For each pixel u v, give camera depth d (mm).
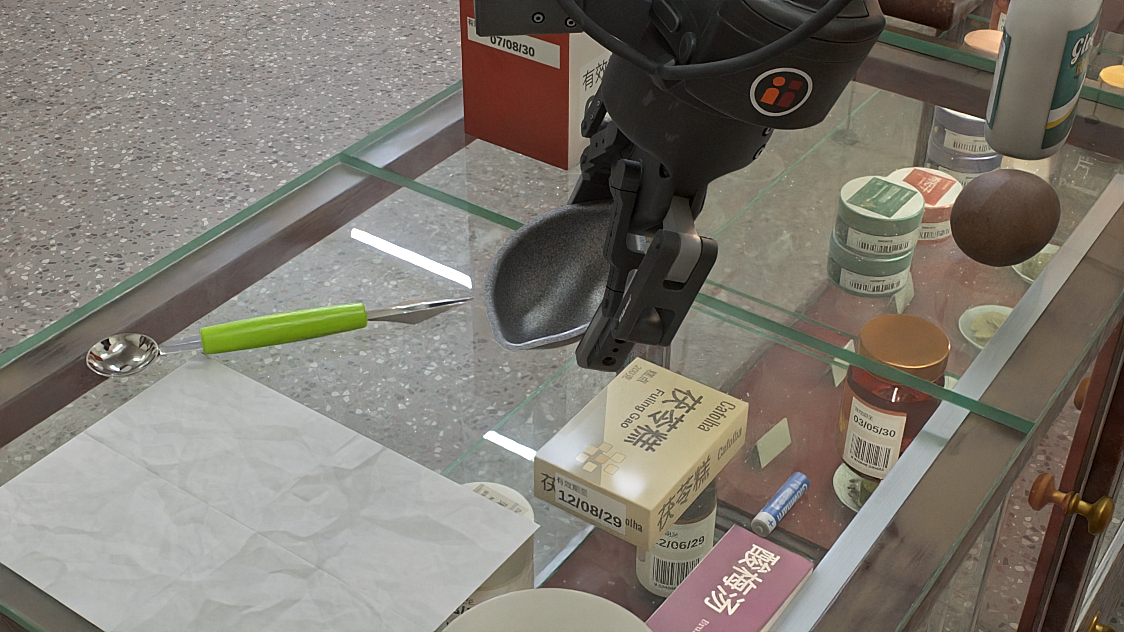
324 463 730
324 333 809
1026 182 848
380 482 719
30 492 711
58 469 725
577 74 934
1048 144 972
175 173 2868
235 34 3389
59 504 704
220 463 729
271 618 646
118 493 711
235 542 684
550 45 921
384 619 646
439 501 708
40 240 2668
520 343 662
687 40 524
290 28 3418
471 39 959
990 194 844
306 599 655
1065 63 935
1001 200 840
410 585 663
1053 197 858
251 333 795
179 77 3207
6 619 660
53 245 2655
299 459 732
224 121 3044
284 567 671
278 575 667
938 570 675
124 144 2961
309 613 649
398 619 646
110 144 2961
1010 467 742
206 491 713
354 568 671
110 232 2692
